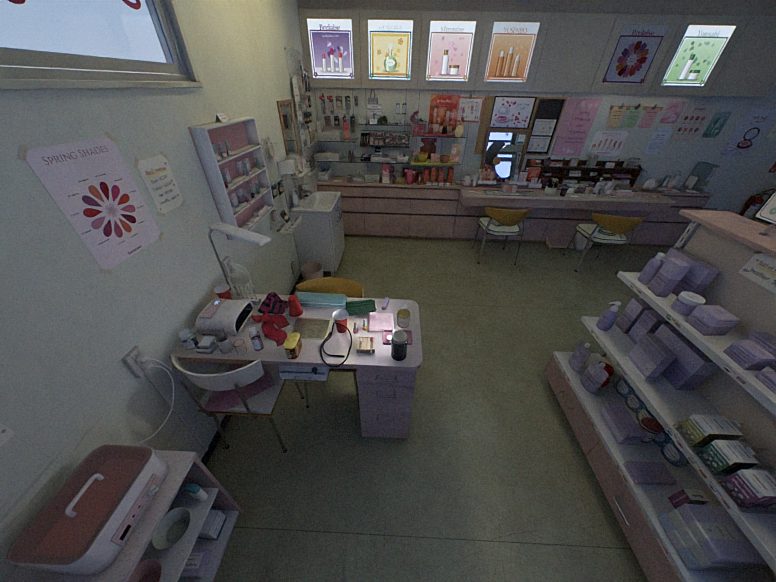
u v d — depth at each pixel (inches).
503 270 132.63
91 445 38.80
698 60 112.83
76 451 36.95
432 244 153.06
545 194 134.78
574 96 127.63
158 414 49.89
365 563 50.71
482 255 144.06
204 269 60.58
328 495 58.98
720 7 104.51
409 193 142.66
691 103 127.50
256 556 51.21
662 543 45.50
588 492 60.25
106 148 39.23
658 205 132.99
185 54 53.18
